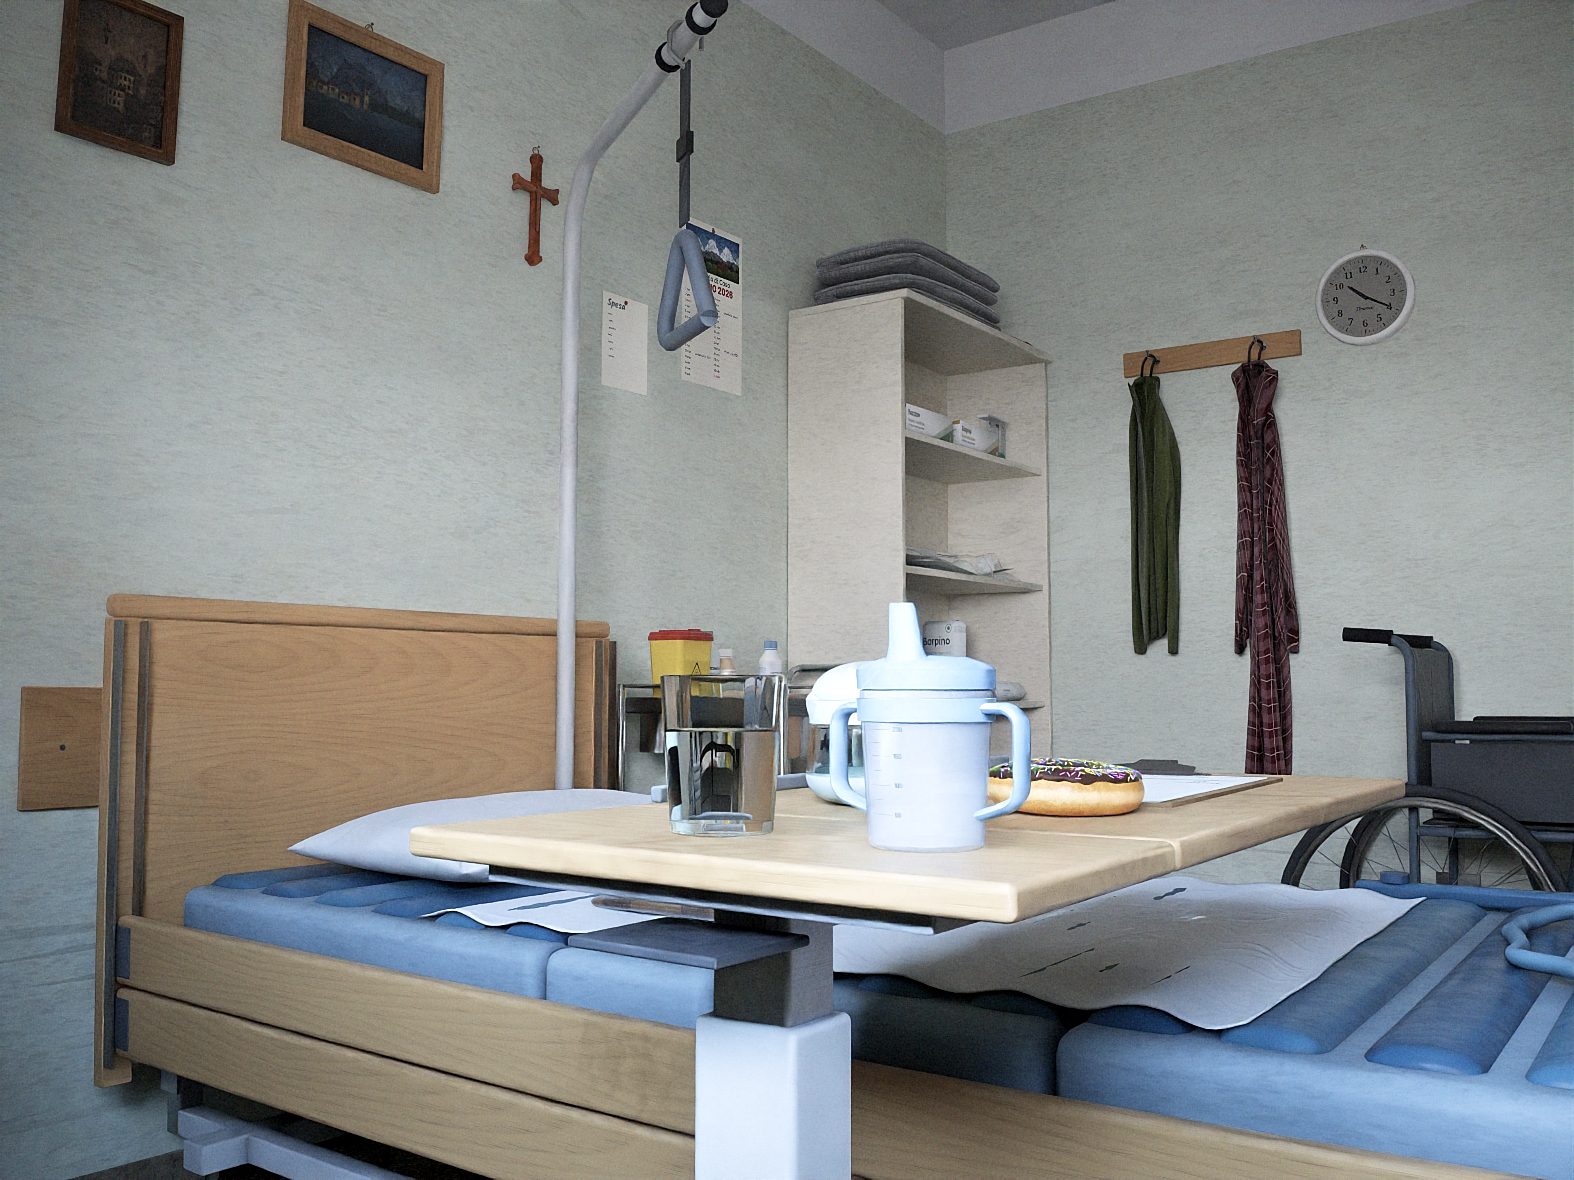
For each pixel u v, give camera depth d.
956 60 4.319
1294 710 3.582
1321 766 3.532
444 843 0.795
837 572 3.426
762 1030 0.741
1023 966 1.348
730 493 3.343
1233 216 3.762
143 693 1.926
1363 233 3.552
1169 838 0.756
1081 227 4.030
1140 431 3.753
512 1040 1.403
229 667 2.058
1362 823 3.363
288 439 2.341
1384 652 3.458
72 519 2.027
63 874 1.989
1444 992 1.186
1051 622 4.008
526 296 2.815
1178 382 3.827
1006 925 1.569
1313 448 3.596
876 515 3.369
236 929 1.815
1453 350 3.404
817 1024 0.750
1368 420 3.517
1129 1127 1.017
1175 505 3.768
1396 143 3.514
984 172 4.234
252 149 2.303
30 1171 1.922
